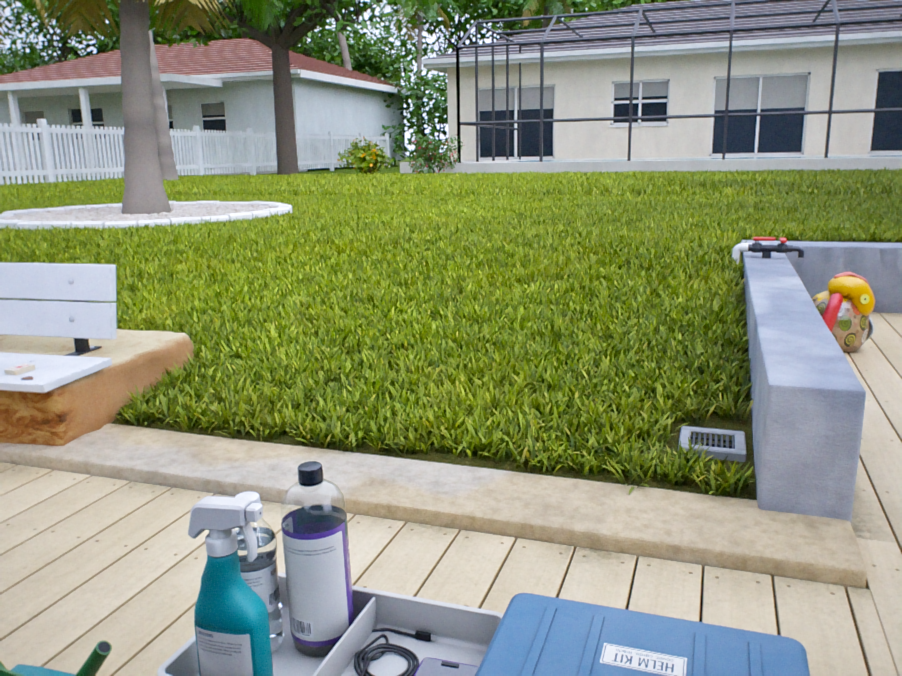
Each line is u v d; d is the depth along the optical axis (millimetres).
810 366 1848
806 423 1713
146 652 1376
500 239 4399
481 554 1690
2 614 1499
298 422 2322
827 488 1730
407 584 1578
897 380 2880
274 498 1967
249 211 6751
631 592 1641
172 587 1583
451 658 954
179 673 895
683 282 3349
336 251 4370
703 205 6664
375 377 2571
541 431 2130
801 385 1706
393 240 4465
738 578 1577
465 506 1835
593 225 5042
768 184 8643
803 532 1678
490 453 2065
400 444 2157
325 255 4192
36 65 48001
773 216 5557
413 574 1615
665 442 2098
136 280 3938
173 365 2768
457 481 1974
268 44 19852
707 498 1852
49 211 7123
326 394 2486
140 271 4177
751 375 2420
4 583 1609
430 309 3215
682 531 1693
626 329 2890
